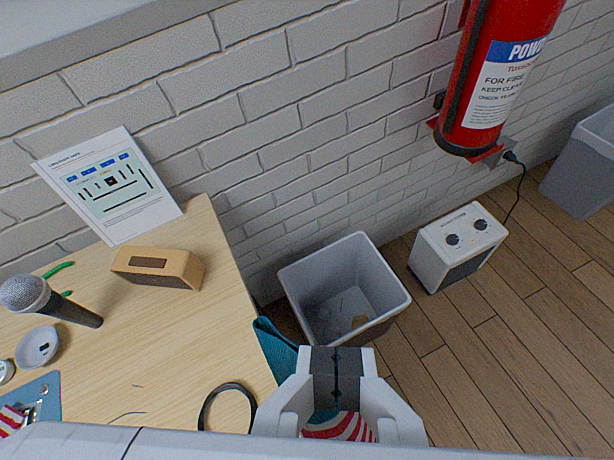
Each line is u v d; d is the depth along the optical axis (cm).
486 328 120.3
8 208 56.1
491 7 55.3
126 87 49.8
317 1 52.7
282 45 55.7
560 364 111.1
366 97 73.3
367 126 80.8
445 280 117.8
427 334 122.2
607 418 101.7
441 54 73.5
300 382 11.7
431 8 63.2
